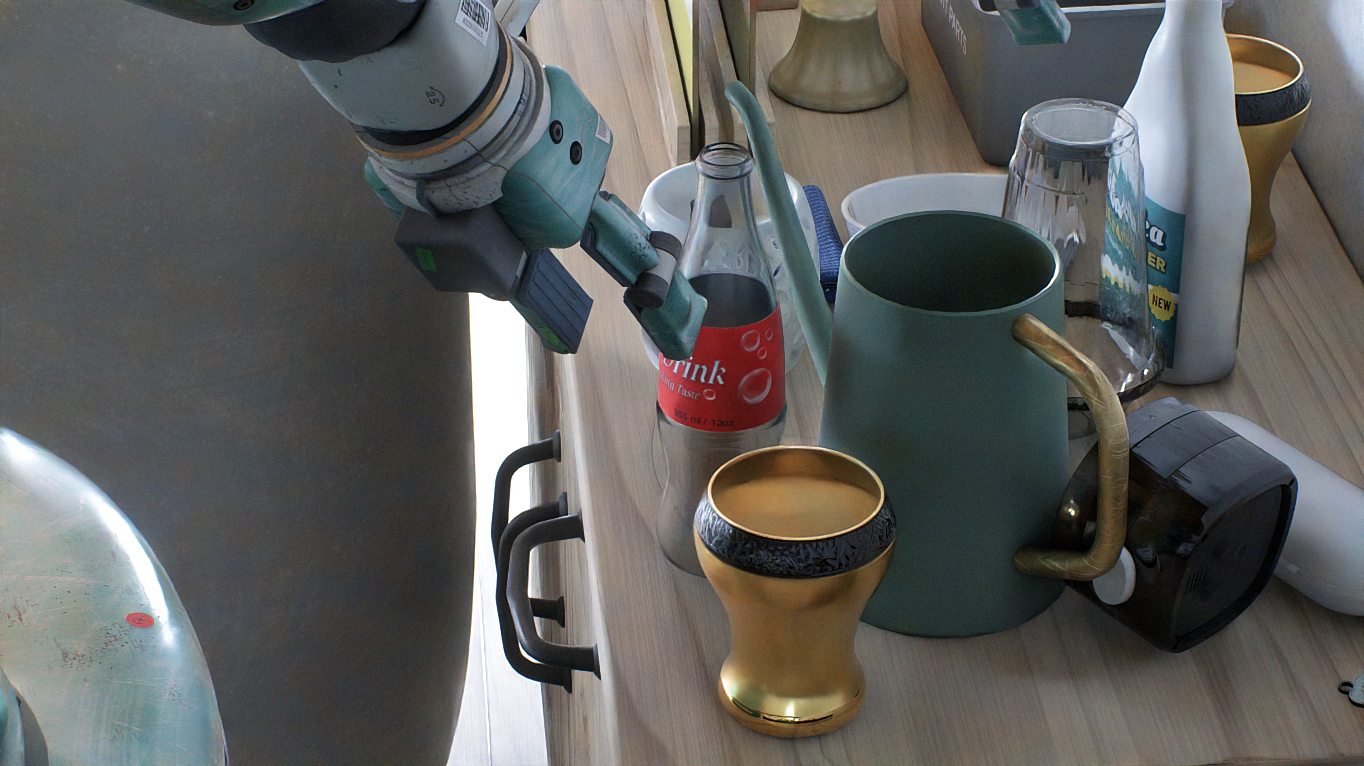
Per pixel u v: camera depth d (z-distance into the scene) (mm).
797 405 1684
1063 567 1465
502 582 2094
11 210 2272
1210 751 1434
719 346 1479
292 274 2343
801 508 1464
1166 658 1494
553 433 2299
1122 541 1436
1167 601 1455
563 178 1170
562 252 1824
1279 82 1811
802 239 1577
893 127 1955
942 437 1462
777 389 1505
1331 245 1828
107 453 2365
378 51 1117
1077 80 1881
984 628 1506
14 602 1399
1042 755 1432
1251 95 1745
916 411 1459
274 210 2311
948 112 1972
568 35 2067
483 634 3049
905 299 1541
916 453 1467
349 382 2418
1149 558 1452
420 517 2541
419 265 1180
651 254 1227
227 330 2338
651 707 1463
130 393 2343
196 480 2389
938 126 1956
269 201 2306
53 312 2308
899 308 1442
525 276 1267
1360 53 1789
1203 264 1657
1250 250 1800
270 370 2369
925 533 1483
